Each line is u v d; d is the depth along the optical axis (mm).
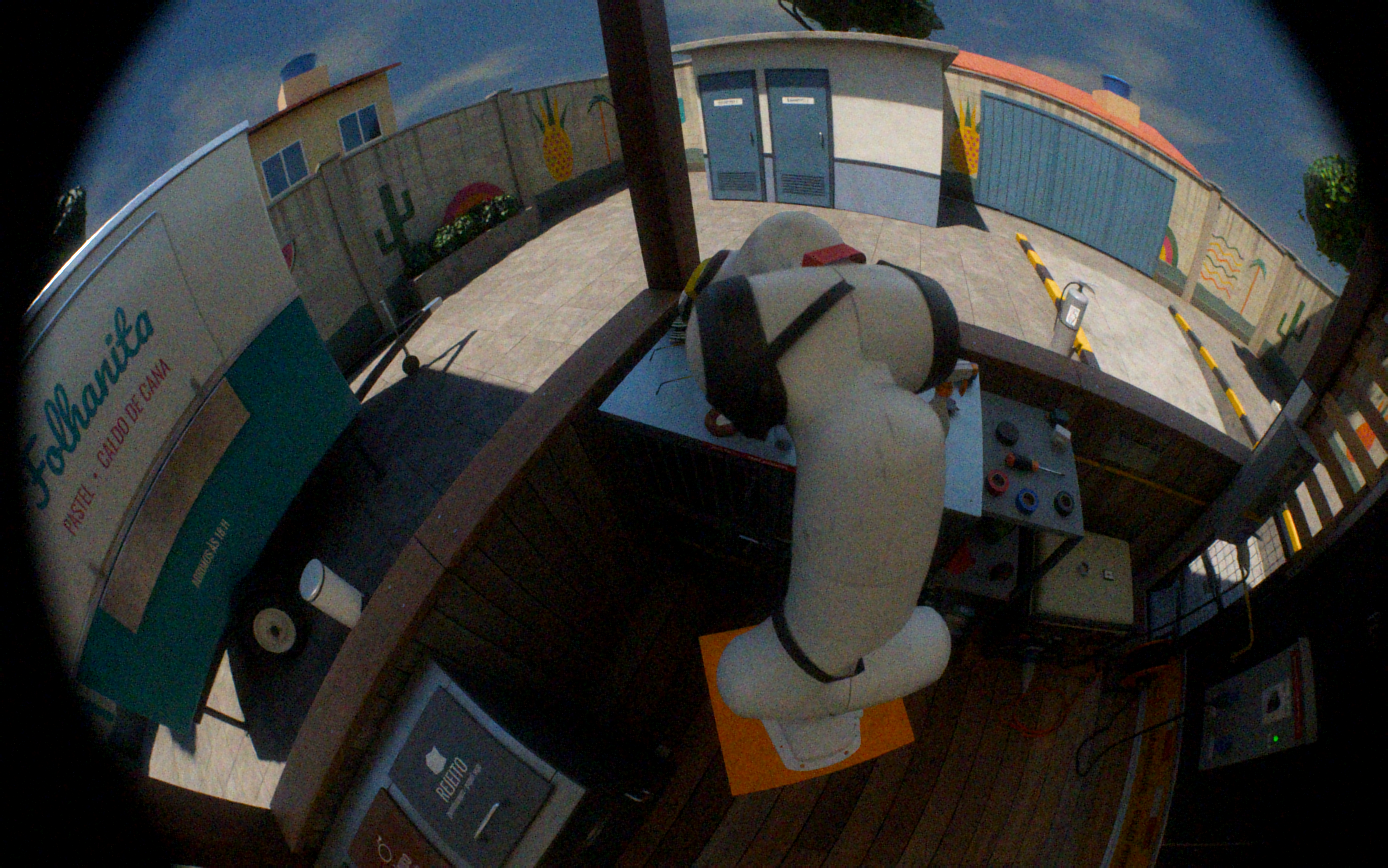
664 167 989
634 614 1544
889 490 206
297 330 1290
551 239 5304
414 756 395
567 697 1176
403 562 654
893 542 215
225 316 750
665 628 1493
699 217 4972
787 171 4776
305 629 1244
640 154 975
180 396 504
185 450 552
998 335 990
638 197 1089
